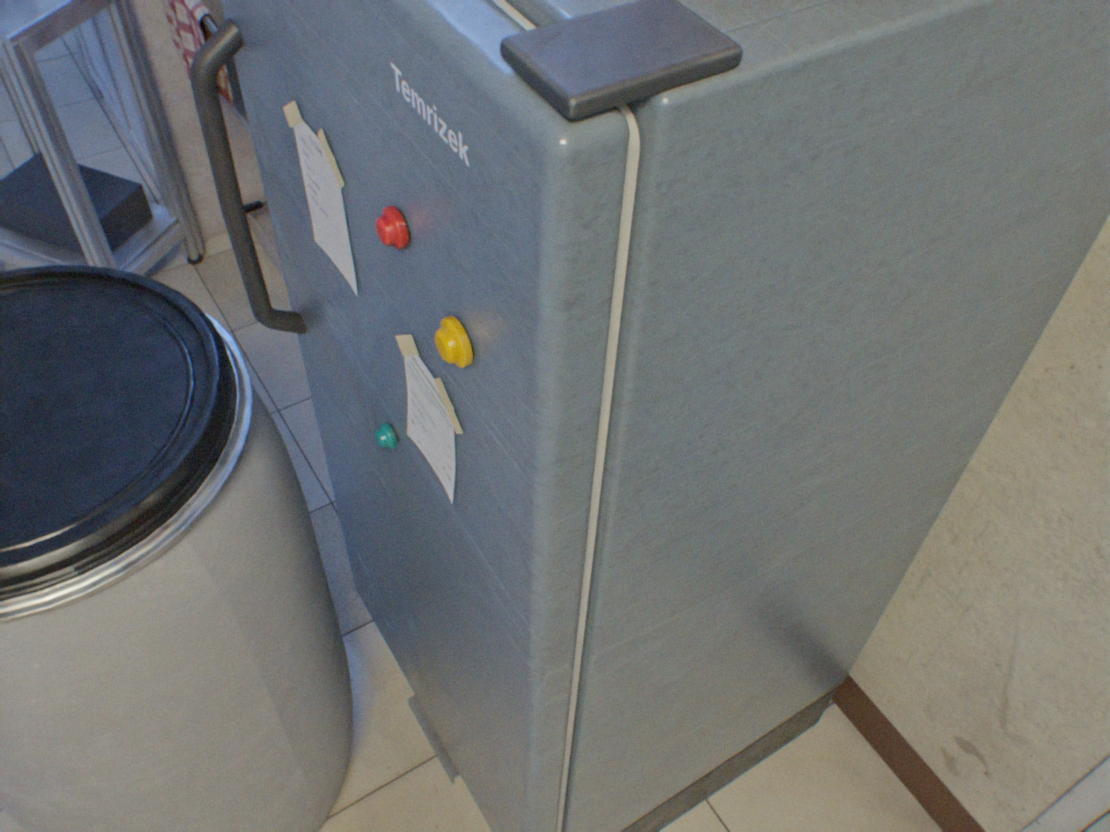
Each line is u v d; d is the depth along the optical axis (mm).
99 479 920
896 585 1417
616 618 909
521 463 694
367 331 930
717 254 606
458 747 1424
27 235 2360
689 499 823
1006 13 605
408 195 679
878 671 1658
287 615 1143
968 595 1386
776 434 833
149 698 1000
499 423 701
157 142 2258
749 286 651
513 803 1223
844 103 575
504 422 691
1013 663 1361
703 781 1570
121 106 2628
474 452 782
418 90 590
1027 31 632
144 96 2171
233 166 995
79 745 1005
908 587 1498
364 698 1787
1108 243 994
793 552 1064
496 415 700
